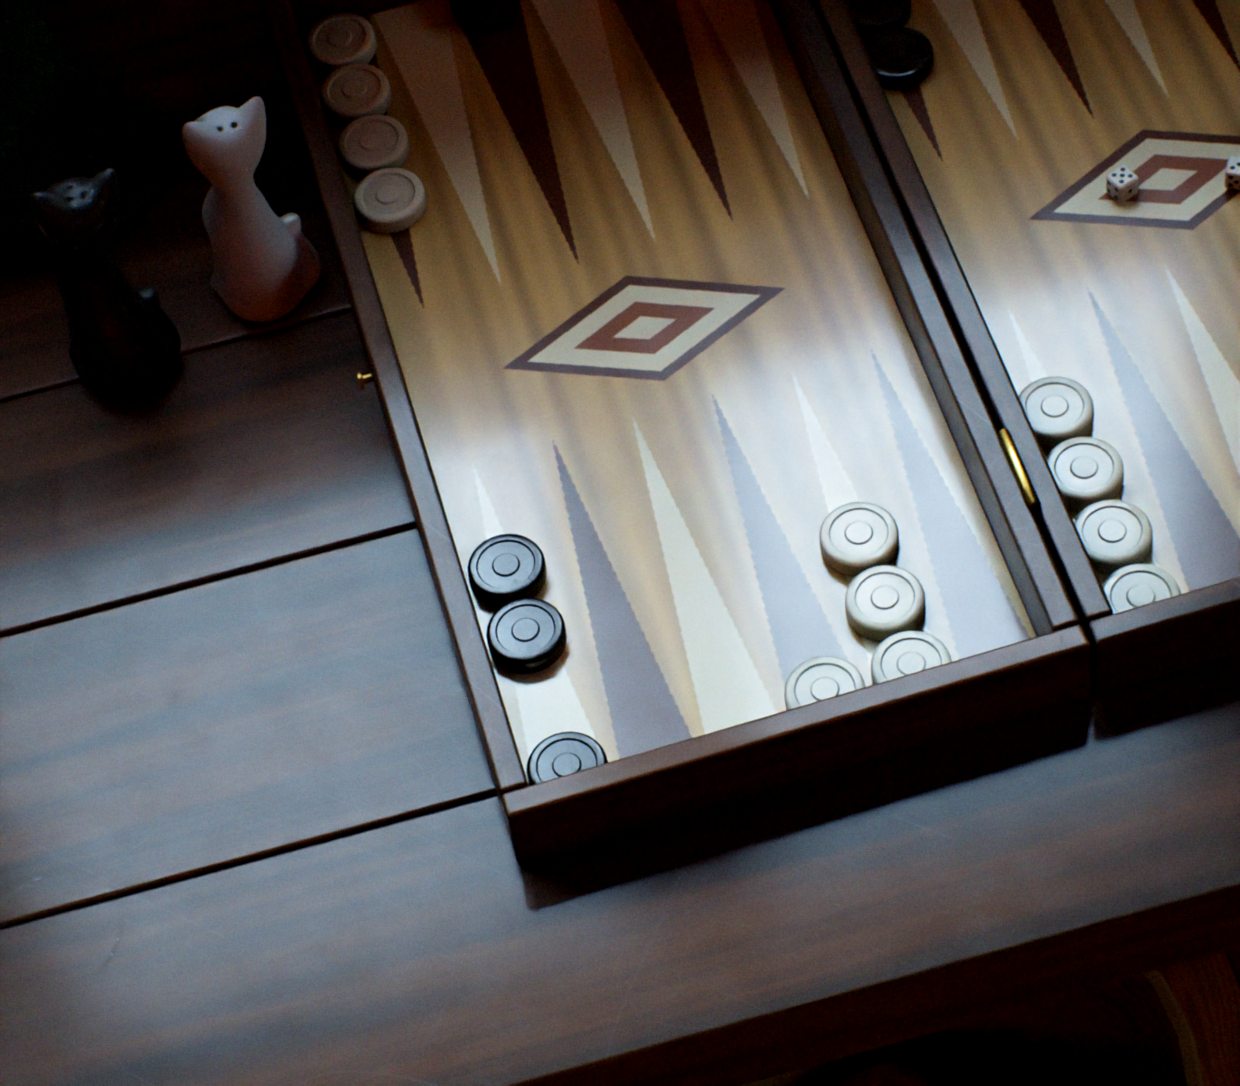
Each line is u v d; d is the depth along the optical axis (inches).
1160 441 59.15
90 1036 54.86
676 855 55.71
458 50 66.01
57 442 61.82
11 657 59.23
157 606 59.54
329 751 57.50
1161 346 60.31
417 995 54.71
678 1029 53.91
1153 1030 79.62
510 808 54.83
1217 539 57.88
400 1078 53.90
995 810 55.60
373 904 55.74
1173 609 55.75
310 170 64.97
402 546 59.76
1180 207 62.06
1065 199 62.43
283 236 62.05
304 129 63.63
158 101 66.37
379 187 63.79
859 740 55.78
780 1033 54.34
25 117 65.87
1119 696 56.60
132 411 62.06
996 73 64.33
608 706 57.17
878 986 54.03
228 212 61.37
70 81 66.58
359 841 56.44
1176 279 61.13
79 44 67.45
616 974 54.58
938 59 64.67
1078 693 56.46
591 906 55.32
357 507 60.34
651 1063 54.08
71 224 59.32
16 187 64.57
